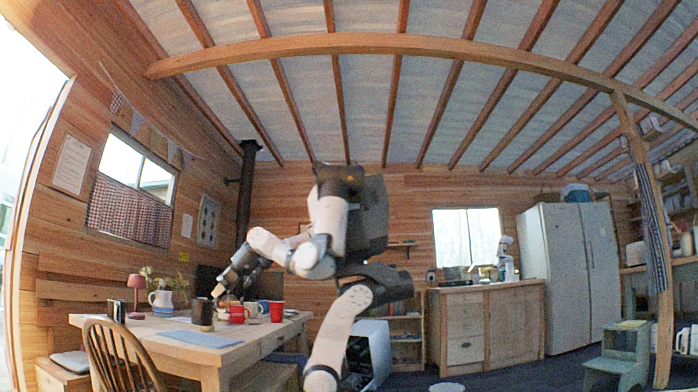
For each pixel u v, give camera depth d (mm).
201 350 669
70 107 948
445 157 3283
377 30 1559
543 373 1833
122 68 1309
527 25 1322
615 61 1265
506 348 2283
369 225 979
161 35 1468
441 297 2475
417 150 3164
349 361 2290
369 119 2604
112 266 1299
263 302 1778
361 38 1465
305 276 757
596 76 1362
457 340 2350
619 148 2358
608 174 2960
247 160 3035
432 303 2769
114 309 764
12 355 529
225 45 1533
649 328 1014
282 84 1989
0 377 577
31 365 578
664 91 1263
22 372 513
